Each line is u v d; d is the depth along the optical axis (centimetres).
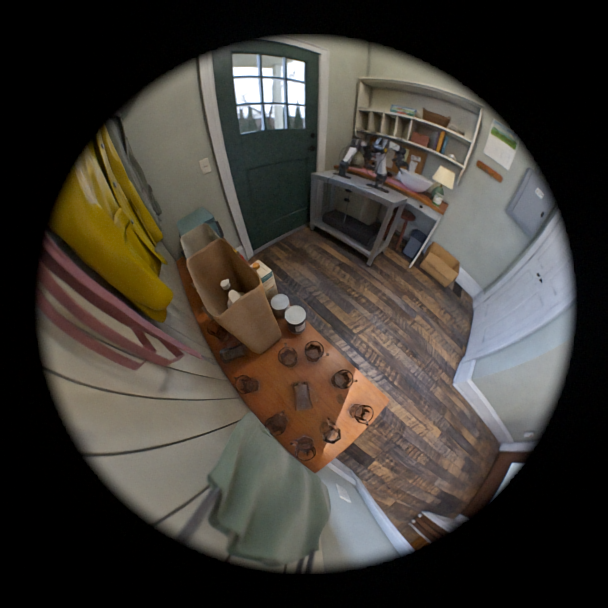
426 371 94.3
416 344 106.4
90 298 7.4
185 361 34.4
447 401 78.5
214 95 24.4
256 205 118.5
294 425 46.8
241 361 59.0
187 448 13.1
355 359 103.2
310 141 94.6
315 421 47.6
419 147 77.1
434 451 58.2
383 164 78.1
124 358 10.1
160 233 39.4
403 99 42.5
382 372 97.4
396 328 114.2
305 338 64.5
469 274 123.3
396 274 143.4
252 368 57.8
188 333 49.0
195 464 11.5
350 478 49.3
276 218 144.8
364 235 135.0
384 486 50.4
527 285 39.0
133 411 9.3
